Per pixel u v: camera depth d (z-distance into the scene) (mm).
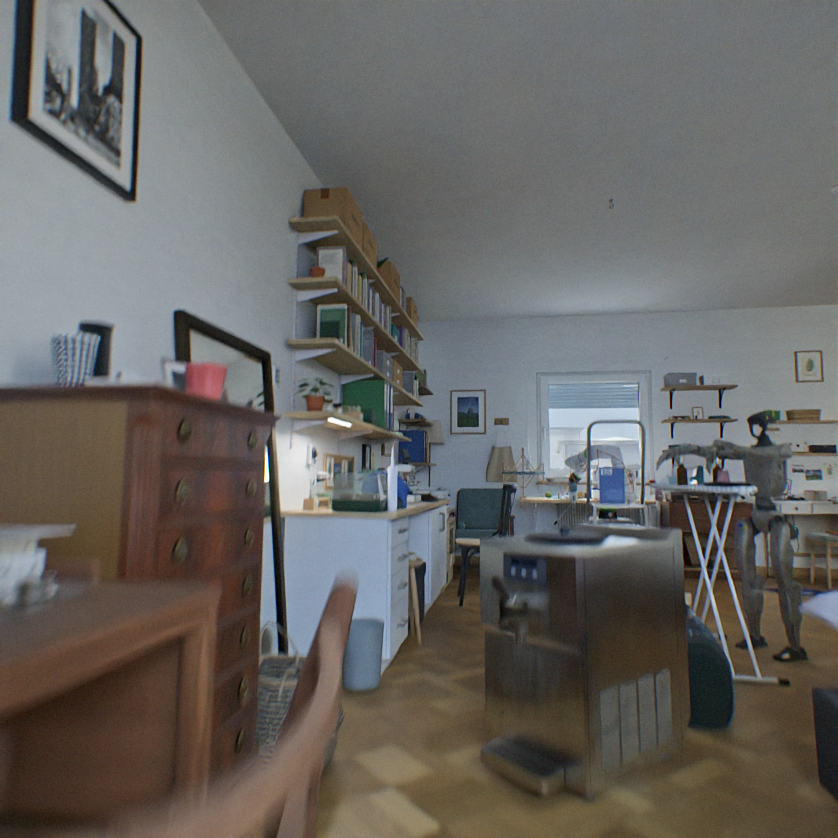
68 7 1666
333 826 1674
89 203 1758
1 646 662
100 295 1795
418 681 2841
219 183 2505
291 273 3266
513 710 2004
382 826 1674
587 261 5083
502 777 1947
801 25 2486
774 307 6423
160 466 1324
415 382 5543
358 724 2348
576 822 1705
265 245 2941
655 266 5200
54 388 1304
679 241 4660
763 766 2060
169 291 2140
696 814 1759
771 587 5494
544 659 1921
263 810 330
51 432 1323
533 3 2358
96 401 1312
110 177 1797
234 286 2619
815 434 6238
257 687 1793
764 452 3342
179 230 2209
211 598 987
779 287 5767
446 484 6826
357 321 3602
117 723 1003
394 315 4926
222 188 2529
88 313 1745
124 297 1901
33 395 1332
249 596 1742
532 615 1901
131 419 1294
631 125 3149
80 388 1294
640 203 4024
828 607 1723
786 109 3029
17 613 819
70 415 1319
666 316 6598
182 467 1407
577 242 4678
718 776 1983
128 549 1265
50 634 709
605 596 1910
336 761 2046
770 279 5539
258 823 326
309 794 551
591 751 1809
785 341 6372
